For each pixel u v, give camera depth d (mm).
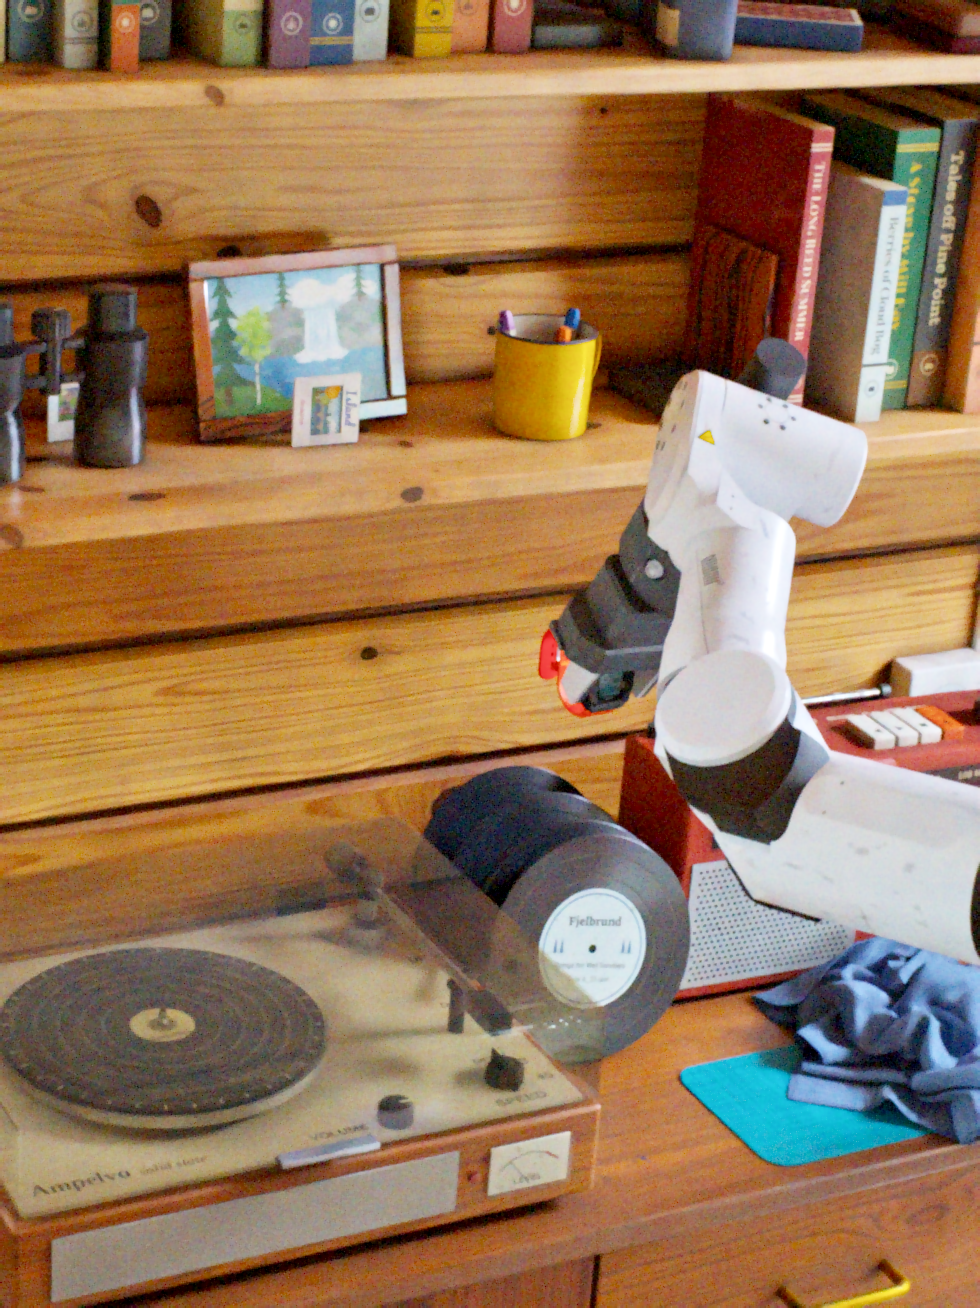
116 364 1857
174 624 2101
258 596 2125
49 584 2042
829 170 2084
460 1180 1876
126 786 2135
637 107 2115
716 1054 2145
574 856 2082
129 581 2070
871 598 2402
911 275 2096
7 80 1675
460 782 2277
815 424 1734
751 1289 2022
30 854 2119
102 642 2098
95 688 2091
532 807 2147
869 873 1459
